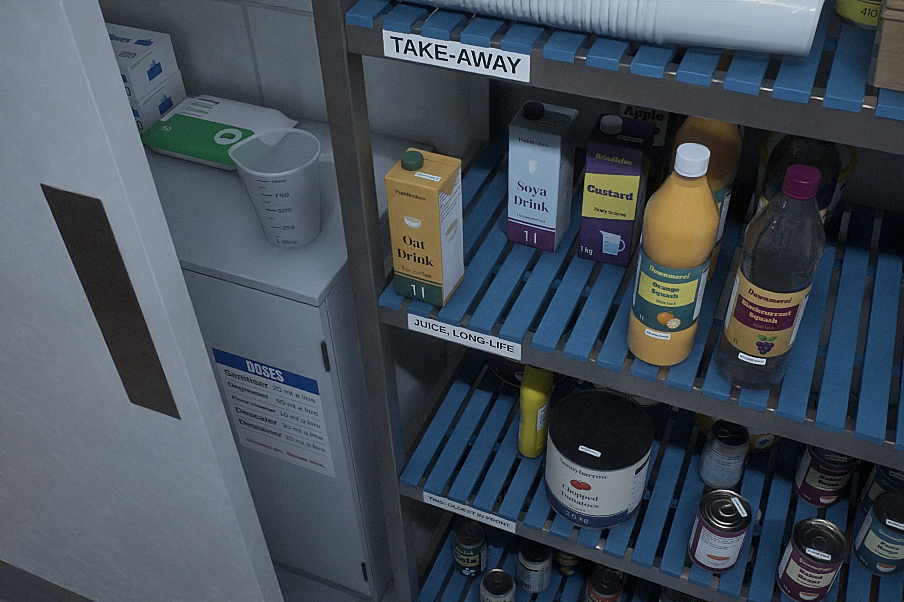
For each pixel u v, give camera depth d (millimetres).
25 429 1304
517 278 1221
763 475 1455
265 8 1533
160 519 1319
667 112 1260
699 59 835
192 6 1595
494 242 1279
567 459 1308
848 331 1130
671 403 1105
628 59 847
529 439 1459
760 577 1323
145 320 980
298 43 1554
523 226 1248
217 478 1158
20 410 1268
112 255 921
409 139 1592
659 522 1396
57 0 721
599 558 1387
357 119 1018
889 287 1187
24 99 818
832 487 1370
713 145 1050
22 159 879
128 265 924
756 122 824
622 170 1128
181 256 1370
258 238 1397
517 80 897
